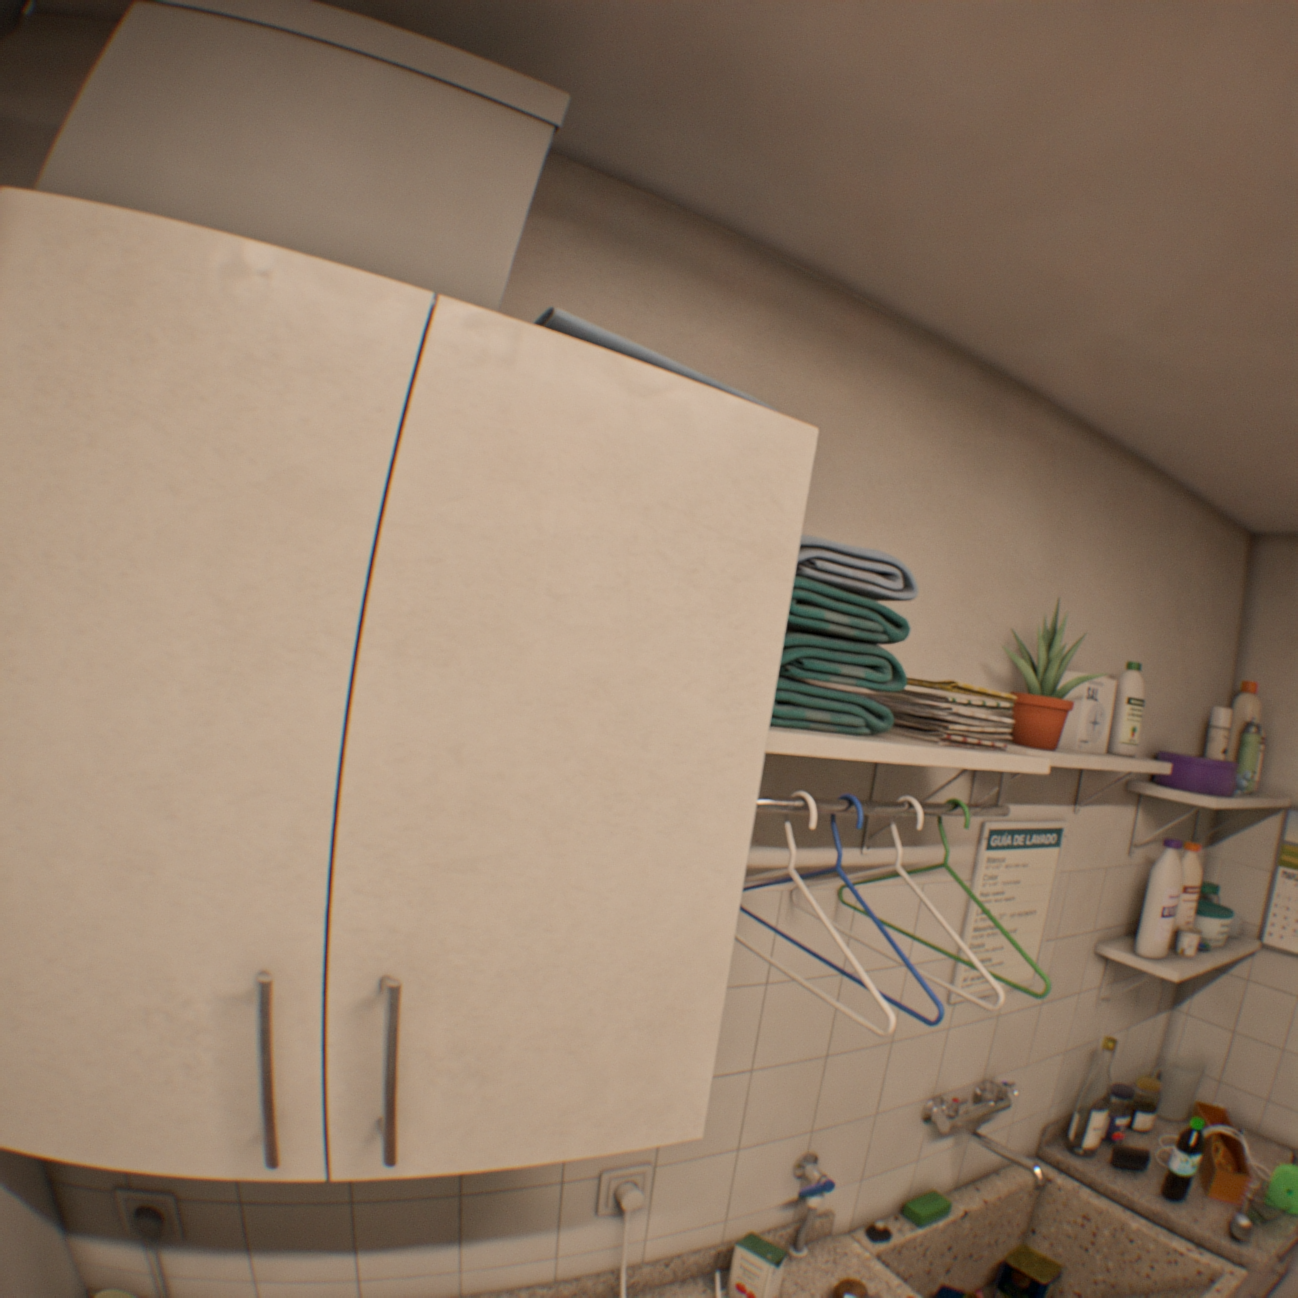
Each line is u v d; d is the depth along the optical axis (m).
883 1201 1.332
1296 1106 1.619
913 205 0.891
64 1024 0.368
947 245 0.970
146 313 0.396
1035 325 1.146
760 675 0.706
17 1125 0.326
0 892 0.346
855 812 0.930
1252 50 0.513
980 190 0.833
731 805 0.695
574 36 0.650
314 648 0.487
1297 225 0.733
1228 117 0.606
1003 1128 1.539
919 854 1.311
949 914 1.366
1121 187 0.764
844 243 1.012
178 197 0.412
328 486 0.486
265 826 0.468
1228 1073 1.794
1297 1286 1.431
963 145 0.756
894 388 1.219
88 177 0.365
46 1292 0.365
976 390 1.331
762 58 0.667
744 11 0.602
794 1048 1.175
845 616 0.914
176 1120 0.414
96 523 0.391
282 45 0.434
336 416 0.485
